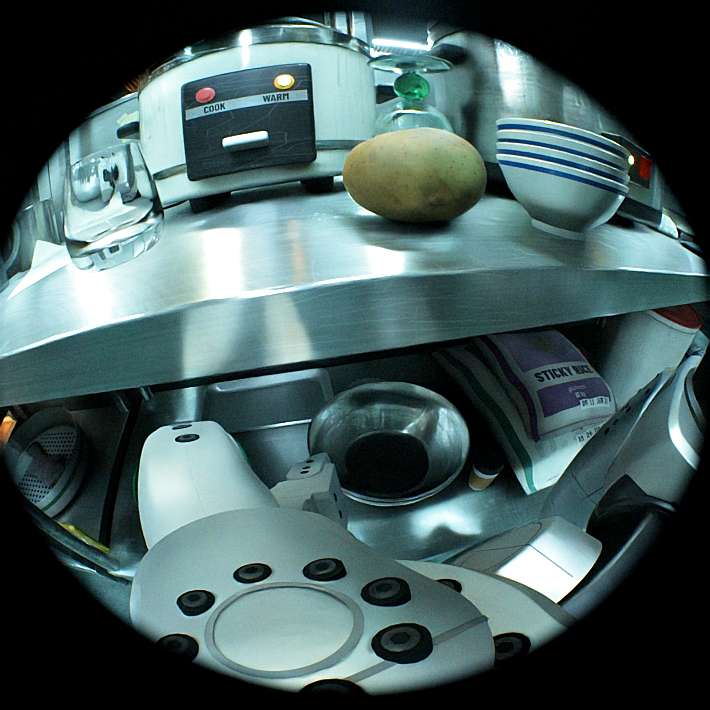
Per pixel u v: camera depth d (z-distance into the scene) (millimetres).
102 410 927
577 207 162
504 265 137
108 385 129
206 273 144
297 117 228
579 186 147
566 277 145
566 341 715
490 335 769
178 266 160
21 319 136
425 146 141
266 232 200
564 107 221
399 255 146
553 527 121
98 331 112
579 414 550
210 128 215
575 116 222
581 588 79
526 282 142
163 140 239
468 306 144
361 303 133
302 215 240
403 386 757
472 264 136
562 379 596
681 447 78
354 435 762
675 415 92
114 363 123
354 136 295
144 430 812
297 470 133
